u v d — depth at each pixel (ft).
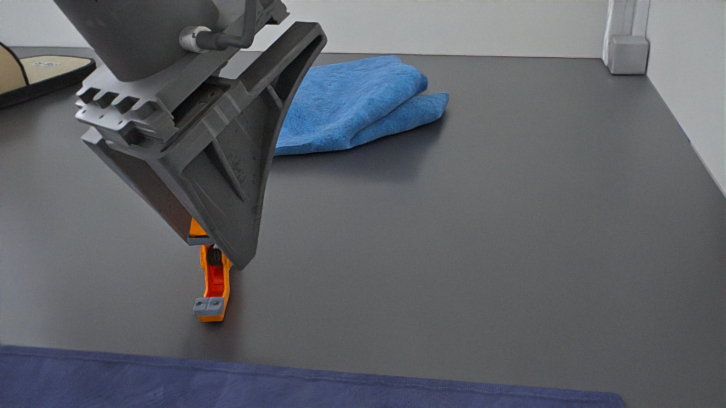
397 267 1.358
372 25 2.979
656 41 2.469
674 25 2.219
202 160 1.063
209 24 1.041
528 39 2.882
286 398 1.016
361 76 2.176
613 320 1.180
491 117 2.190
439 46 2.962
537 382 1.040
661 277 1.302
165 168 0.975
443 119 2.182
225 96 1.001
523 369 1.069
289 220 1.557
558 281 1.297
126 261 1.404
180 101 0.997
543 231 1.481
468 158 1.875
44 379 1.067
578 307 1.218
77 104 1.132
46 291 1.306
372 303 1.244
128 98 1.015
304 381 1.049
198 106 1.018
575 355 1.097
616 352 1.101
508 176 1.756
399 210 1.591
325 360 1.100
